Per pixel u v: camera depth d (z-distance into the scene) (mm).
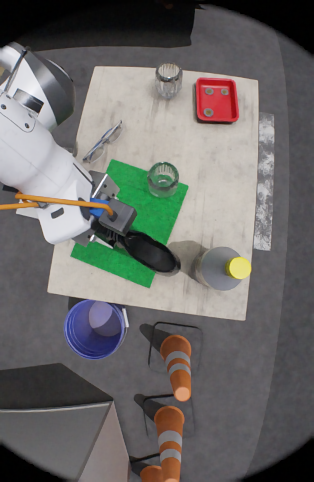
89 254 516
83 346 1006
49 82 257
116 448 977
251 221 512
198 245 511
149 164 538
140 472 1077
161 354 1149
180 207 518
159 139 544
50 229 286
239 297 494
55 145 259
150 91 562
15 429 942
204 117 543
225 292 497
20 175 233
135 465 1085
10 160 214
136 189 528
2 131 194
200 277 409
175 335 1158
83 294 510
